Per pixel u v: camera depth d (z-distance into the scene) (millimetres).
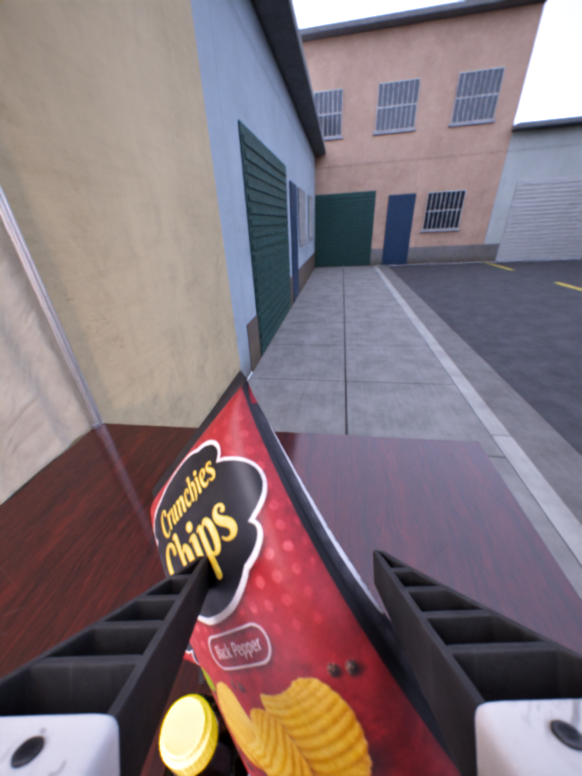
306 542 105
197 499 129
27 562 616
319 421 2460
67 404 948
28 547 646
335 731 87
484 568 559
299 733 95
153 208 1488
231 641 114
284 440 922
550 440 2114
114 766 55
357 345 3928
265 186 3529
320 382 3061
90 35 1086
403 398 2706
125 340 1331
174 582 105
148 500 743
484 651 69
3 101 820
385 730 84
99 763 51
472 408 2512
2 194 713
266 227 3656
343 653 91
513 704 56
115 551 627
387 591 105
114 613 87
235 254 2683
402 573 105
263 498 110
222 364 2476
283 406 2692
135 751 62
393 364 3349
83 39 1058
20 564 613
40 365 859
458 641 80
